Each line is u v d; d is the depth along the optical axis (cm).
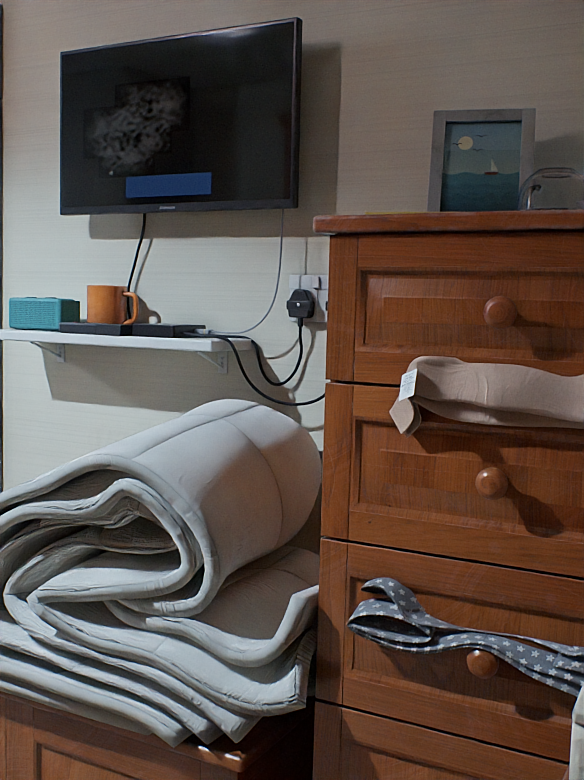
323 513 114.8
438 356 105.5
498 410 102.1
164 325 163.5
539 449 101.7
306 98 161.3
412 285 107.6
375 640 109.8
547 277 100.1
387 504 111.3
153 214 179.1
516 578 103.3
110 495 120.8
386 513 110.7
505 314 98.4
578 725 45.9
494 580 104.6
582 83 138.6
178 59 165.2
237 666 119.9
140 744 127.5
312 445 153.7
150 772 126.9
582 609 100.0
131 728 124.4
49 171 191.4
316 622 134.7
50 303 179.3
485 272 103.0
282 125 156.0
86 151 177.2
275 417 149.8
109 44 181.5
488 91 145.6
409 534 109.3
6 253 199.0
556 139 141.1
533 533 102.2
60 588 127.9
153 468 117.7
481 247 102.7
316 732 117.5
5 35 194.9
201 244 174.2
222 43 160.5
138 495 118.1
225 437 134.0
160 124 168.2
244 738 123.2
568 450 100.2
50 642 130.0
